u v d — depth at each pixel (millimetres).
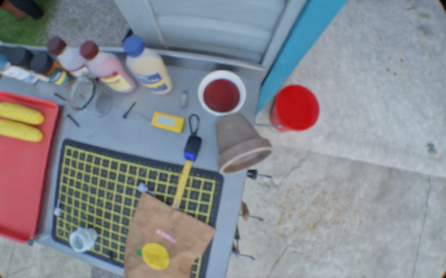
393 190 1356
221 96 451
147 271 386
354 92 1450
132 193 445
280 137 1387
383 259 1280
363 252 1287
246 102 481
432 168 1390
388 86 1475
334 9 242
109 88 479
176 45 515
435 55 1549
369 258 1281
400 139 1415
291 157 1372
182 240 417
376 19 1575
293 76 1447
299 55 402
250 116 477
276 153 1373
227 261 434
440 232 1316
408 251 1290
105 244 425
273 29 379
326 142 1391
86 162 450
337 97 1438
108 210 437
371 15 1578
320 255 1285
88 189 442
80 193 440
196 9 356
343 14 1558
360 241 1300
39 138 436
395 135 1417
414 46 1552
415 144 1414
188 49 526
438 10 1632
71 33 1469
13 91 473
